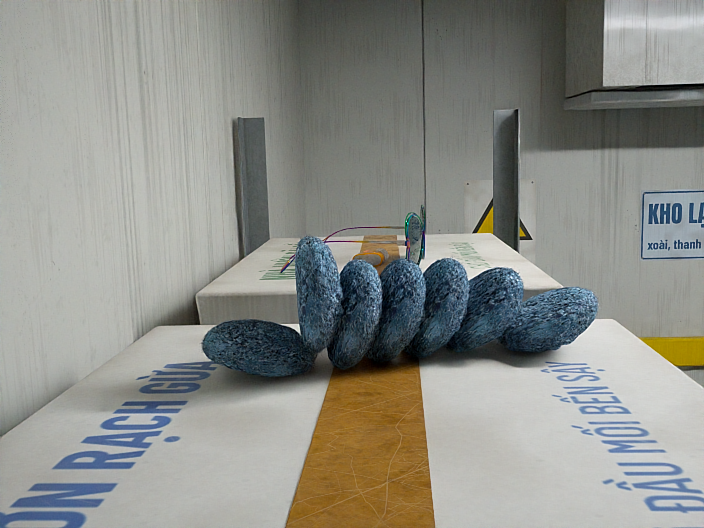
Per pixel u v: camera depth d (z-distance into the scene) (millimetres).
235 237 1137
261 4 1432
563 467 281
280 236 1619
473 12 2038
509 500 256
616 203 2100
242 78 1222
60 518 252
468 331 428
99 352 593
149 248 724
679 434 310
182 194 846
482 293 446
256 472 284
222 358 395
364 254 789
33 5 494
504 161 1148
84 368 564
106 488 274
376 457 294
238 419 343
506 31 2042
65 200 537
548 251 2128
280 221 1624
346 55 2068
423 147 2098
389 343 410
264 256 909
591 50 1690
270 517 248
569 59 1891
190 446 312
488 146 2090
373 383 389
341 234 2143
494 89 2067
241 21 1224
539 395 364
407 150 2101
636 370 401
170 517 250
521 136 2083
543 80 2058
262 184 1167
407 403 357
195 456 301
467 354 442
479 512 248
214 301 673
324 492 265
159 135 764
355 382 392
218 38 1049
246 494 266
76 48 562
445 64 2062
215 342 401
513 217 1160
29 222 482
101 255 602
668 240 2107
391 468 283
